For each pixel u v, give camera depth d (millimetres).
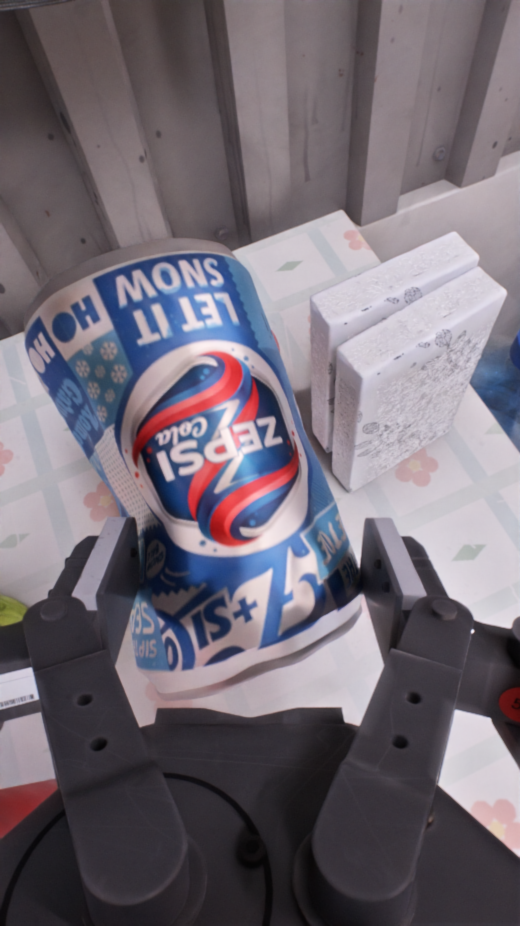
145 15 394
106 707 87
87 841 66
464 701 116
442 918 67
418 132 576
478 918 67
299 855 72
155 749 87
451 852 74
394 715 86
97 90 401
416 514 419
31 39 371
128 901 60
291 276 523
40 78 400
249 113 462
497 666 110
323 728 91
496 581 394
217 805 79
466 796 342
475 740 354
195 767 84
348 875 63
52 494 447
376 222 628
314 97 498
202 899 67
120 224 499
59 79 385
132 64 416
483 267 788
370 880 62
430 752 80
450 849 74
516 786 342
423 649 107
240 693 376
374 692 90
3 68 385
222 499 138
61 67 380
